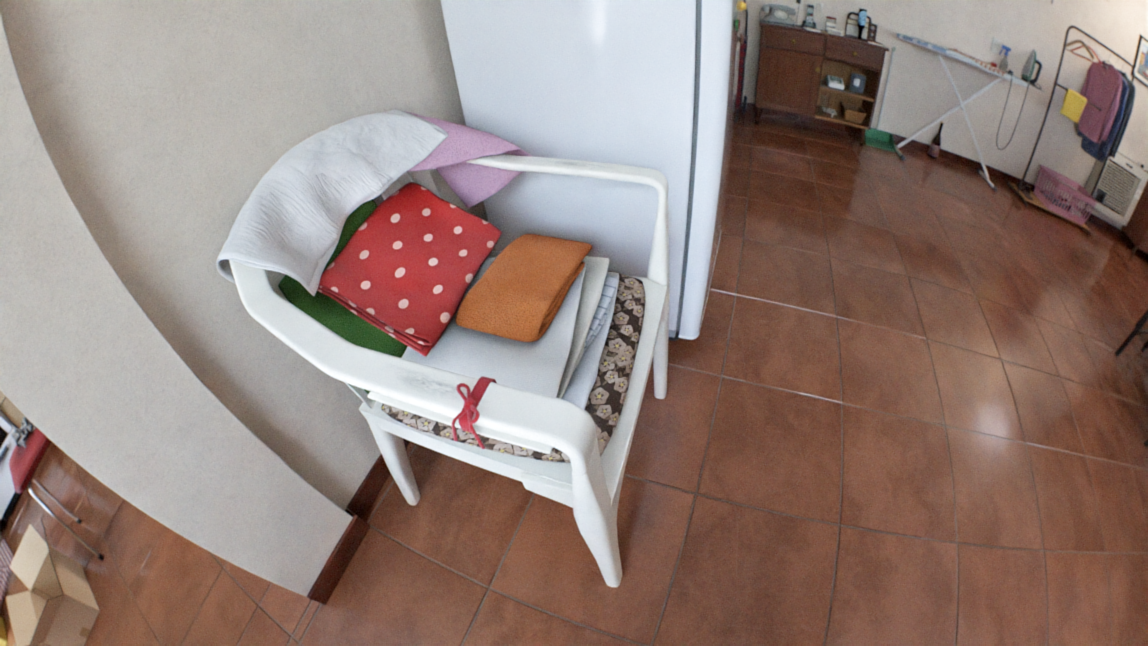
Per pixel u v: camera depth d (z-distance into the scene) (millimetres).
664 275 850
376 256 638
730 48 670
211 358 540
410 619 785
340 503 892
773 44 2200
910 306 1327
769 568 811
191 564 821
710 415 1114
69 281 268
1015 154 2015
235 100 465
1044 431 863
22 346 206
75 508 873
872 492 889
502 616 794
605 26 703
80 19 168
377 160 628
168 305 449
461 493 1011
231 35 407
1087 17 907
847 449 985
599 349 668
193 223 464
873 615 681
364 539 924
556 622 781
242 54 441
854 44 1956
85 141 254
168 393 442
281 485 681
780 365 1206
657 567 849
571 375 596
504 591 835
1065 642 418
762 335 1296
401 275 641
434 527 948
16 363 197
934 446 937
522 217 1145
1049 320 1186
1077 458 755
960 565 693
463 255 723
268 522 649
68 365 277
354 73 672
